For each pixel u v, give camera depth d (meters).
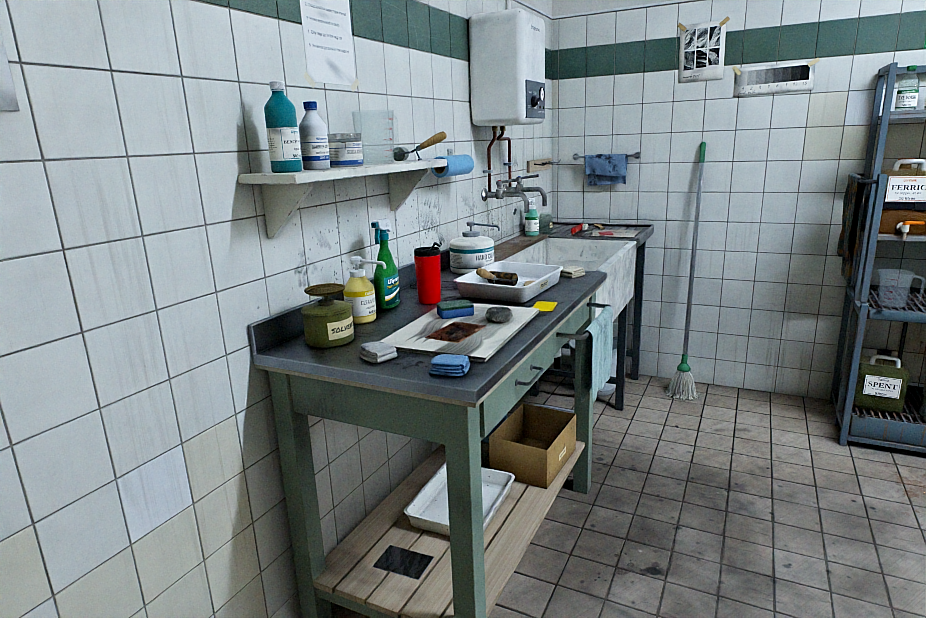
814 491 2.320
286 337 1.535
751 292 3.108
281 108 1.312
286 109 1.318
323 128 1.418
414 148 2.051
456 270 2.220
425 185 2.137
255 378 1.473
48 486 1.048
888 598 1.786
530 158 3.081
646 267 3.317
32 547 1.033
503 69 2.285
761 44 2.799
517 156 2.914
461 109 2.335
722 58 2.883
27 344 0.997
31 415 1.012
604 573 1.930
